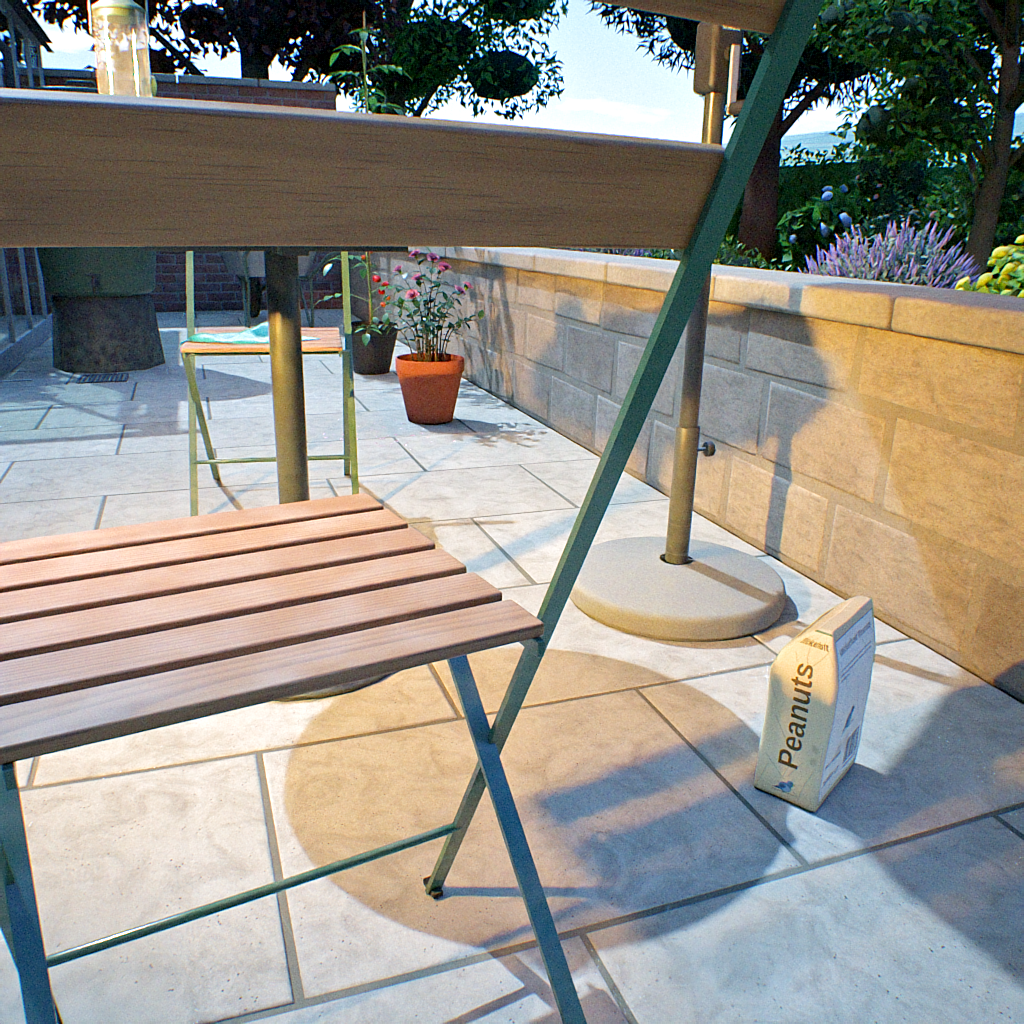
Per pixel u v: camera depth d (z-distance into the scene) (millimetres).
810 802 1135
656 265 2504
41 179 303
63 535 781
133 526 808
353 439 2261
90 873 999
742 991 867
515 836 753
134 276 4169
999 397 1420
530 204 405
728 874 1031
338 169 351
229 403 3572
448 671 1487
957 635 1546
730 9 379
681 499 1728
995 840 1092
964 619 1528
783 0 388
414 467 2707
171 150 317
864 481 1738
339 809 1129
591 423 2933
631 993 863
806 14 393
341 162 350
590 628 1658
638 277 2479
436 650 593
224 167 330
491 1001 852
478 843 1074
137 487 2444
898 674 1508
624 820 1123
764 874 1032
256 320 6476
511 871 1029
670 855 1061
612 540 1969
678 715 1369
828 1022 832
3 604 639
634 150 410
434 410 3245
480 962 899
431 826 1103
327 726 1314
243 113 320
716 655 1565
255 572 711
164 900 964
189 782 1171
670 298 487
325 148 343
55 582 689
